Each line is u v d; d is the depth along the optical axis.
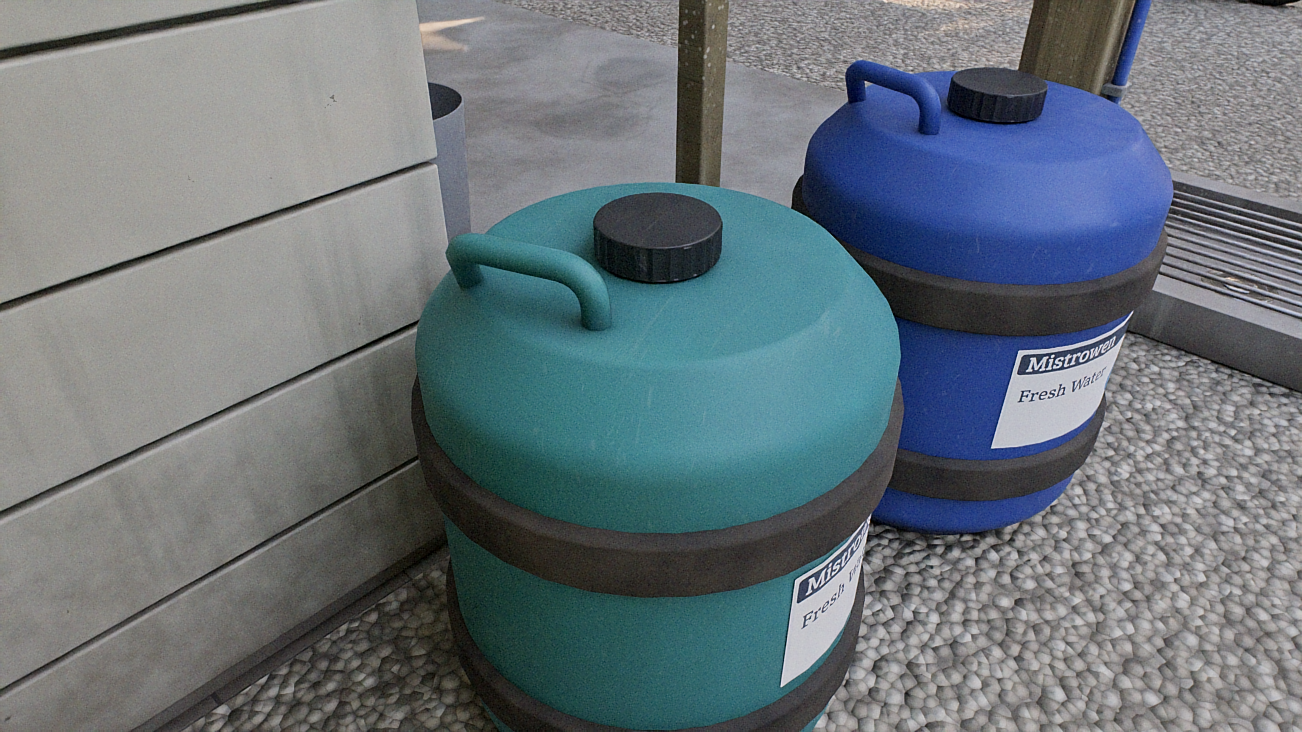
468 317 0.548
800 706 0.645
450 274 0.613
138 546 0.673
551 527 0.519
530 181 1.726
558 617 0.572
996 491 0.864
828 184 0.810
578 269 0.500
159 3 0.538
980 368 0.793
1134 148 0.756
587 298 0.505
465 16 2.755
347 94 0.648
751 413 0.496
